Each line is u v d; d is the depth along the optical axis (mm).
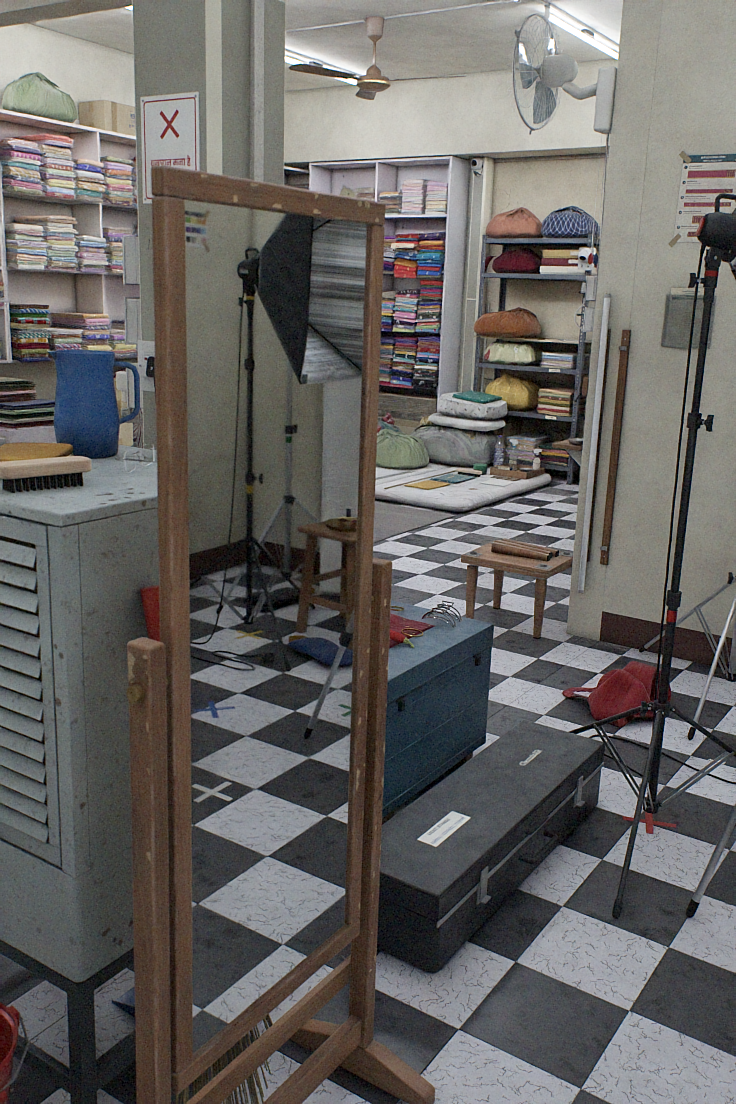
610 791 2921
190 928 1349
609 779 2994
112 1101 1760
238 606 1331
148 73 1895
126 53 7413
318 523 1451
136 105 1926
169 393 1155
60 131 7017
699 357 2447
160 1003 1310
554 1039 1941
